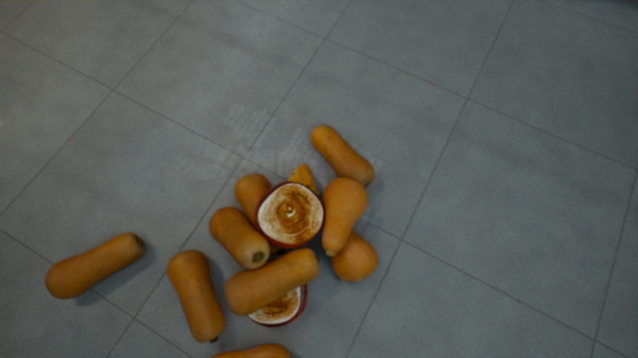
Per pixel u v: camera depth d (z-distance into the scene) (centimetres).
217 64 68.9
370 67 67.9
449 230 56.2
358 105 64.9
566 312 51.5
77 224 57.7
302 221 48.7
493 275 53.6
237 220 50.8
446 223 56.6
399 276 53.8
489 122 63.2
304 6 73.9
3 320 52.6
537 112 63.7
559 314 51.5
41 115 65.4
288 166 60.7
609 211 56.9
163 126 64.1
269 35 71.3
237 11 73.8
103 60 69.8
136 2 75.2
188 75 68.1
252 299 44.6
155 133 63.6
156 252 55.8
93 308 52.9
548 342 50.2
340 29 71.5
